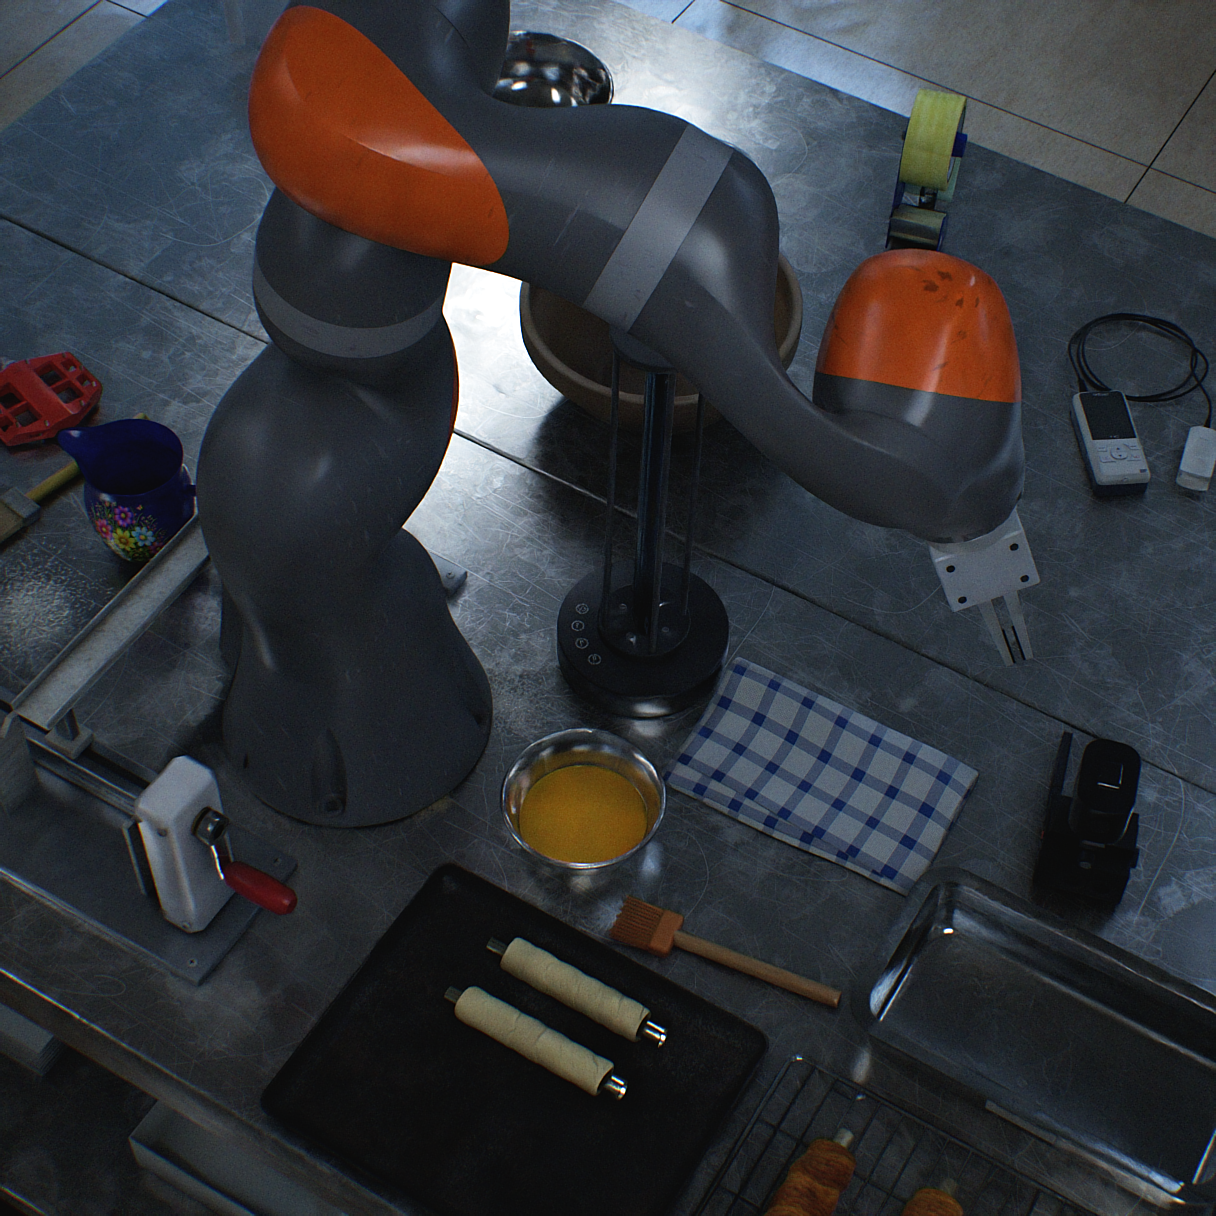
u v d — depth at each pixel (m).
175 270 2.362
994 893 1.834
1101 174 3.840
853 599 2.113
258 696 1.878
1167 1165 1.750
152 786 1.722
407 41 1.320
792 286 2.206
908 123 2.332
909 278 1.370
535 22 2.670
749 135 2.552
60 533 2.119
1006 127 3.911
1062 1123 1.704
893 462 1.351
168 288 2.343
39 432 2.180
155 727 1.980
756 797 1.951
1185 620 2.116
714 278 1.347
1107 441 2.222
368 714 1.852
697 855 1.920
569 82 2.539
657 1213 1.700
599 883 1.897
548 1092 1.765
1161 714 2.042
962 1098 1.774
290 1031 1.793
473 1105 1.755
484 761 1.973
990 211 2.486
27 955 1.827
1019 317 2.376
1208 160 3.878
